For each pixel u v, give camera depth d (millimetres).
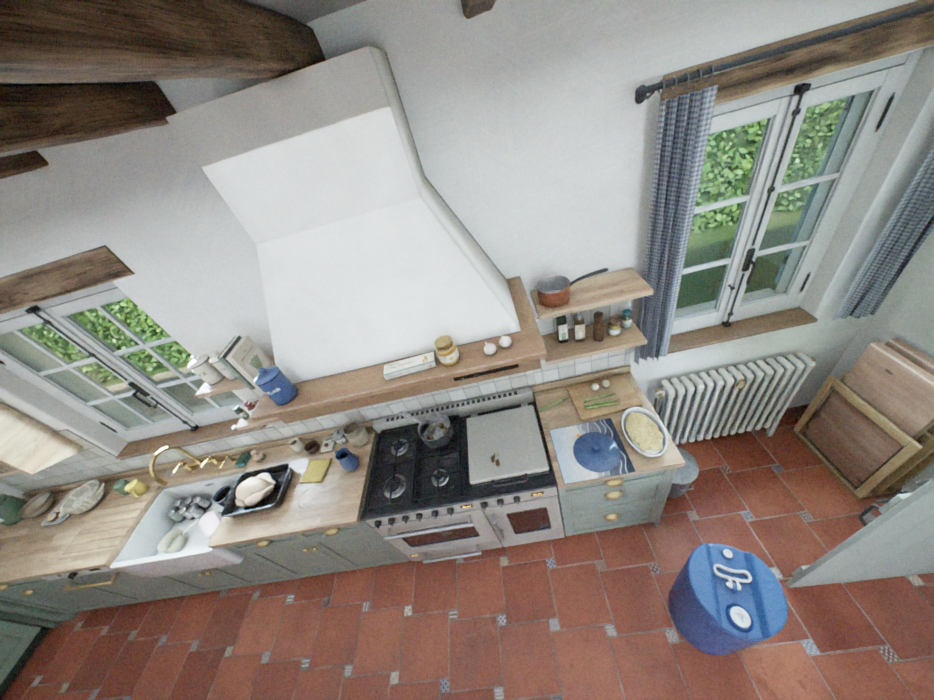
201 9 538
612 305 1737
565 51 1072
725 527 2082
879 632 1610
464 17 1005
